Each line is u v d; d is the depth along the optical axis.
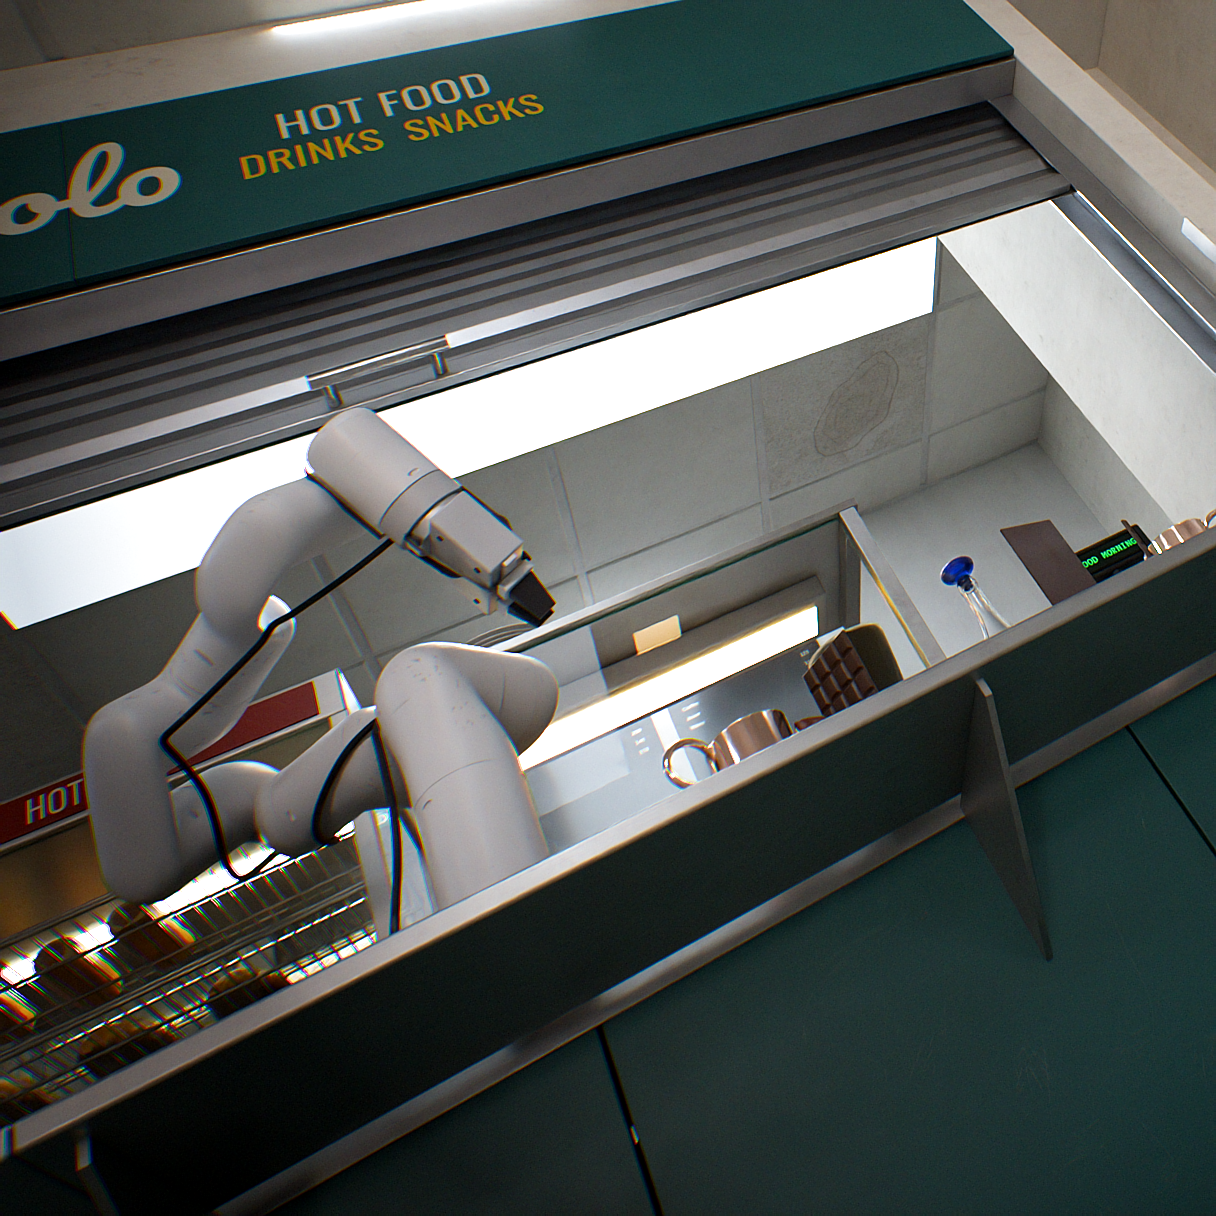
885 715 1.052
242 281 1.787
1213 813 1.309
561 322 1.844
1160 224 2.099
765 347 3.416
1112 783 1.323
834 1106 1.077
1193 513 2.298
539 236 2.032
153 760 1.106
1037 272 2.552
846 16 2.379
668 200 2.138
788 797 1.050
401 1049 0.959
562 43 2.212
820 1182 1.035
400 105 2.027
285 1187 0.995
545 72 2.139
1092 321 2.411
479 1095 1.057
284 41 2.157
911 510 4.285
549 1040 1.090
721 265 1.981
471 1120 1.044
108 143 1.881
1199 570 1.234
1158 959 1.194
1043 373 4.308
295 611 1.132
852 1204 1.026
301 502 1.098
